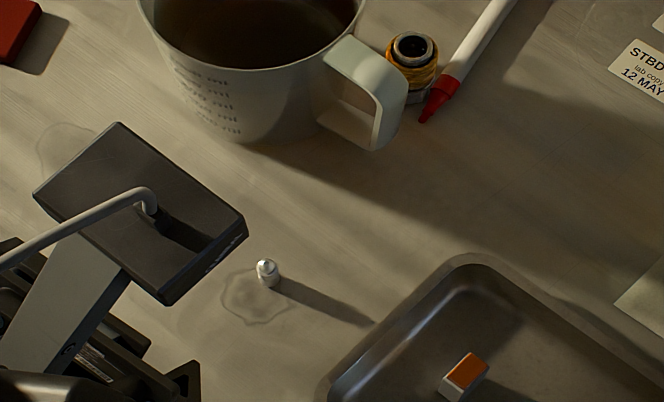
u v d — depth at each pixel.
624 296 0.858
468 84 0.907
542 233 0.874
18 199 0.882
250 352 0.850
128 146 0.572
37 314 0.593
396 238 0.873
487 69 0.910
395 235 0.874
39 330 0.595
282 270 0.867
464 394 0.806
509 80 0.908
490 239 0.873
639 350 0.850
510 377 0.844
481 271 0.844
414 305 0.829
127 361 0.643
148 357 0.850
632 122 0.898
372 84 0.755
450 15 0.923
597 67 0.910
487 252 0.870
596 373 0.843
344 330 0.855
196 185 0.567
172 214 0.564
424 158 0.890
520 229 0.875
